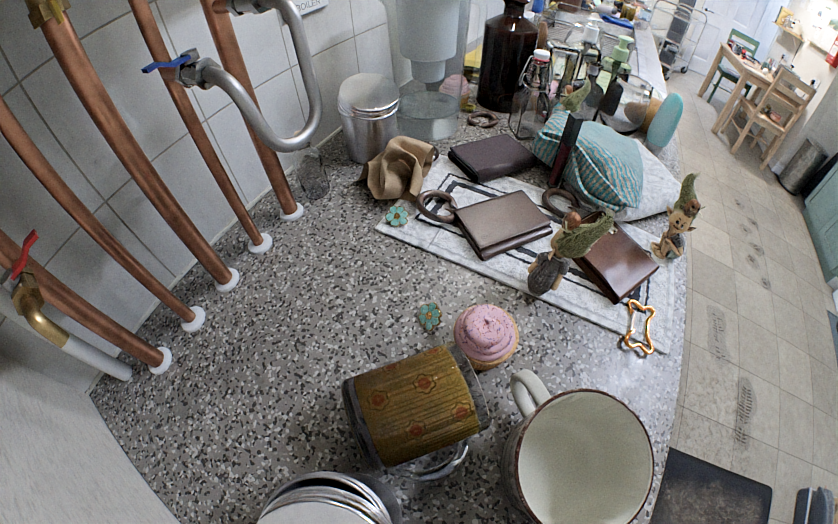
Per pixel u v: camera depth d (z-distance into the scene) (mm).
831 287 1328
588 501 221
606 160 371
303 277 370
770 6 2083
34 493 100
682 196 314
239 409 282
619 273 338
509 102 556
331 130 531
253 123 201
